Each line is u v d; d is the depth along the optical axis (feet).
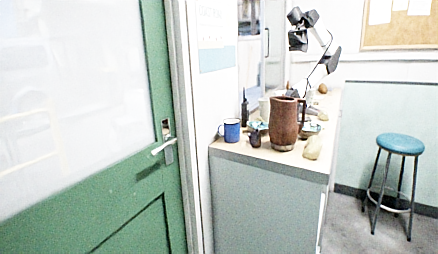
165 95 2.510
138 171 2.264
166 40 2.443
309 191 2.442
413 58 5.365
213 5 2.952
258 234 3.010
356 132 6.562
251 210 2.982
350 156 6.812
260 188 2.813
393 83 5.765
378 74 5.930
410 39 5.342
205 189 3.216
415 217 6.001
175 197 2.834
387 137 5.332
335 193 7.275
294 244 2.715
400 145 4.920
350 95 6.429
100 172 1.894
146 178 2.370
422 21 5.125
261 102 3.859
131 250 2.324
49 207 1.566
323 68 3.733
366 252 5.130
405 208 6.252
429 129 5.549
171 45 2.432
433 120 5.459
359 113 6.401
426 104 5.474
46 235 1.562
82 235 1.800
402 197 6.249
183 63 2.444
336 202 6.856
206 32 2.866
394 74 5.729
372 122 6.263
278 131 2.740
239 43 16.147
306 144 2.981
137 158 2.238
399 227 5.733
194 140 2.758
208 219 3.375
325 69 3.743
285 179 2.579
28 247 1.465
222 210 3.302
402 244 5.237
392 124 5.998
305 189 2.464
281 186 2.632
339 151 6.966
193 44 2.660
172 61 2.480
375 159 6.433
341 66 6.397
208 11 2.862
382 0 5.480
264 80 5.179
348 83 6.387
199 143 2.970
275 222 2.802
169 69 2.528
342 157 6.955
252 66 15.986
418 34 5.229
